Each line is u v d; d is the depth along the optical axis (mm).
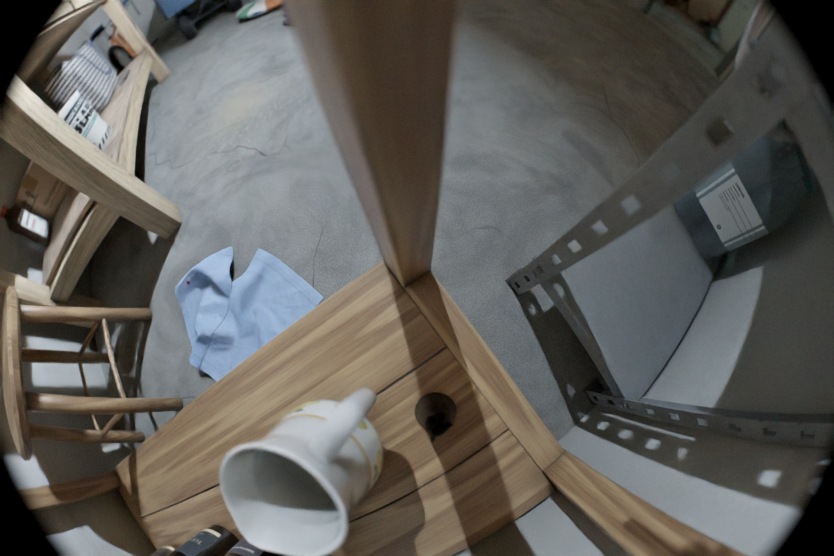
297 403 323
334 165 552
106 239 543
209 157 581
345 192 535
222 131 603
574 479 237
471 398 323
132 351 459
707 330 298
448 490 294
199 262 509
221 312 479
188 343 467
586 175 543
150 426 414
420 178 147
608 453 289
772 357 127
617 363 334
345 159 145
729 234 281
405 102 88
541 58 657
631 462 237
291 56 679
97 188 268
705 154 88
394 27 56
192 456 295
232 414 316
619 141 573
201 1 682
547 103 598
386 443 311
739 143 61
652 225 385
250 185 549
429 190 166
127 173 346
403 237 208
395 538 274
